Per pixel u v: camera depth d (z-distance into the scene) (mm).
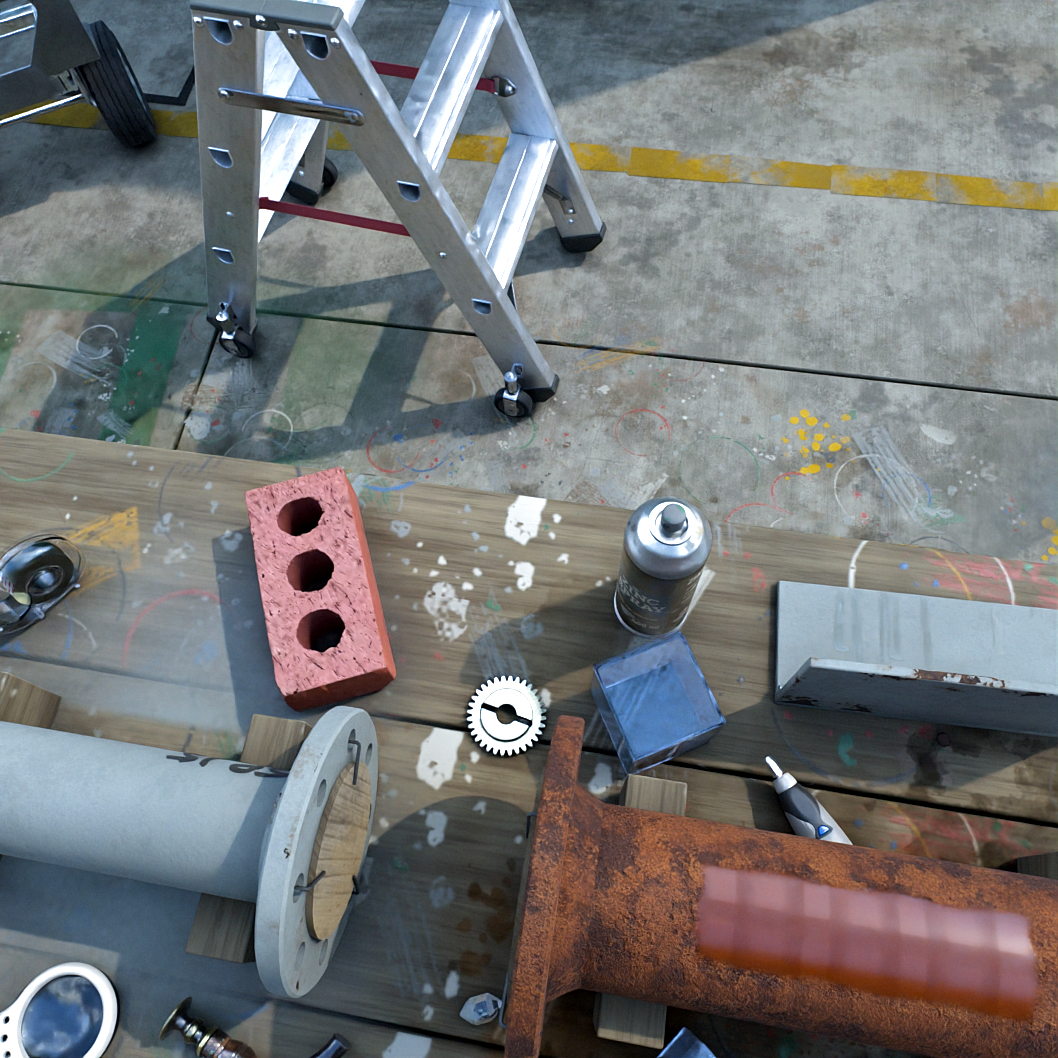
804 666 641
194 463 858
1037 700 627
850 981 496
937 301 1800
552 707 744
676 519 603
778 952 501
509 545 805
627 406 1740
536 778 721
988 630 742
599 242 1844
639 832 543
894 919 504
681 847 535
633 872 522
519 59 1505
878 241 1868
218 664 773
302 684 704
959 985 490
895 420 1696
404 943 677
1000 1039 491
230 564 812
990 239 1855
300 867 530
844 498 1637
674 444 1701
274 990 544
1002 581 766
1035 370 1723
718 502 1647
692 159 1987
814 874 523
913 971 493
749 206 1925
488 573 795
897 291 1815
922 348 1757
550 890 470
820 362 1757
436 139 1323
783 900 511
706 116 2038
